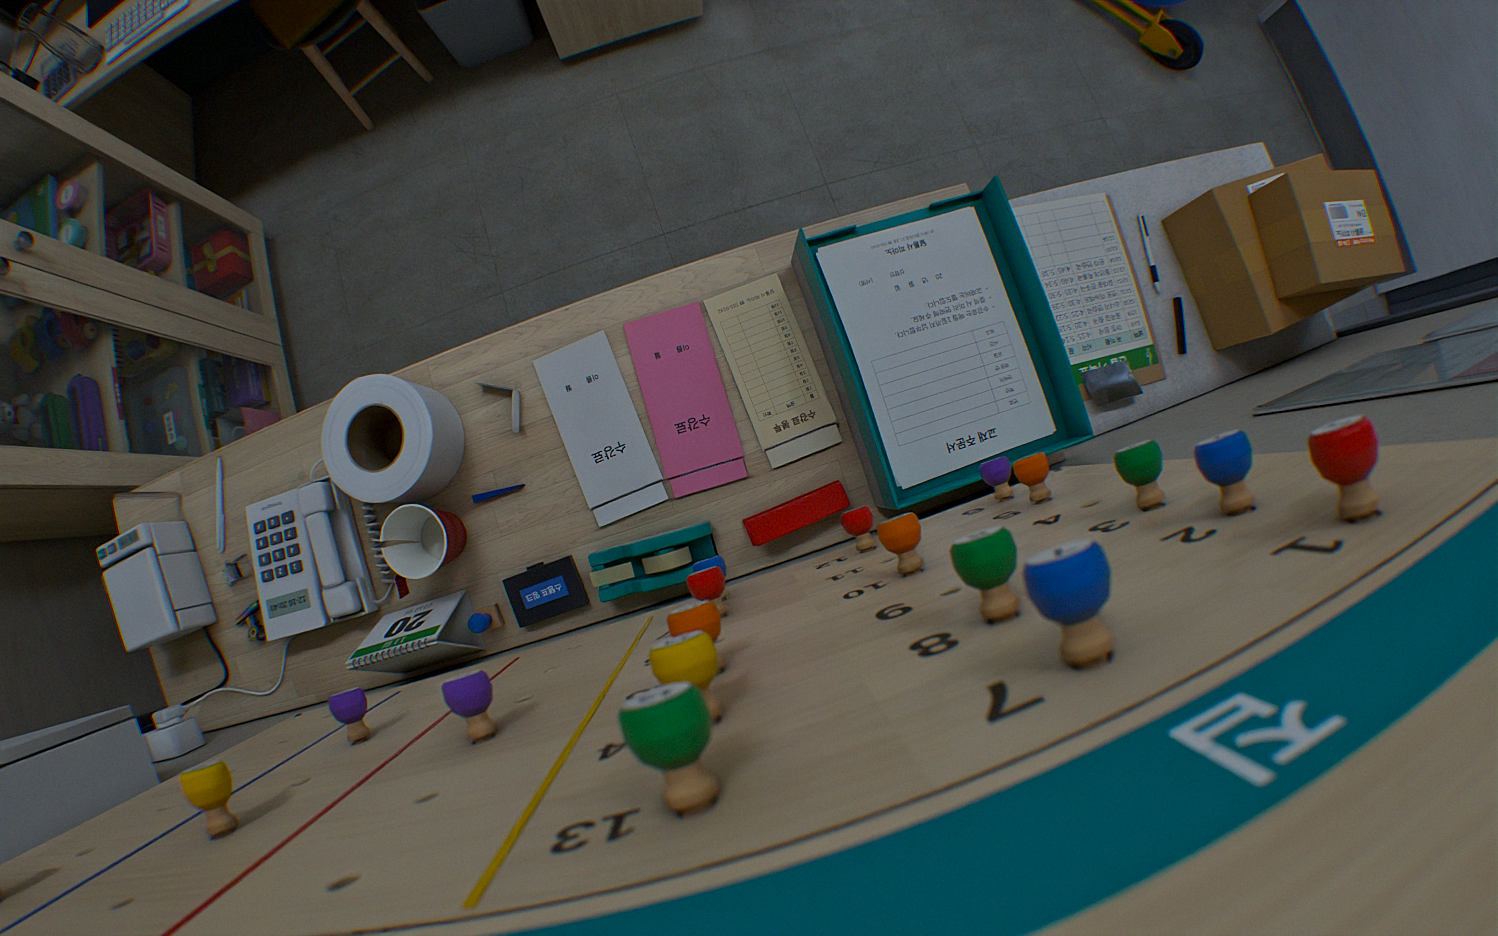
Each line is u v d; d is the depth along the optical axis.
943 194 0.880
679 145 1.759
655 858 0.155
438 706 0.439
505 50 1.751
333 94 1.772
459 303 1.746
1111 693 0.156
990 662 0.212
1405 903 0.055
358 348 1.743
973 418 0.801
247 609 0.855
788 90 1.764
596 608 0.863
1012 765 0.143
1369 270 0.765
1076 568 0.173
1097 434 1.008
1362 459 0.174
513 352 0.874
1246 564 0.196
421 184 1.759
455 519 0.844
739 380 0.867
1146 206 1.021
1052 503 0.441
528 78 1.769
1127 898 0.086
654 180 1.755
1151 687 0.150
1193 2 1.778
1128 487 0.394
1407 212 1.503
